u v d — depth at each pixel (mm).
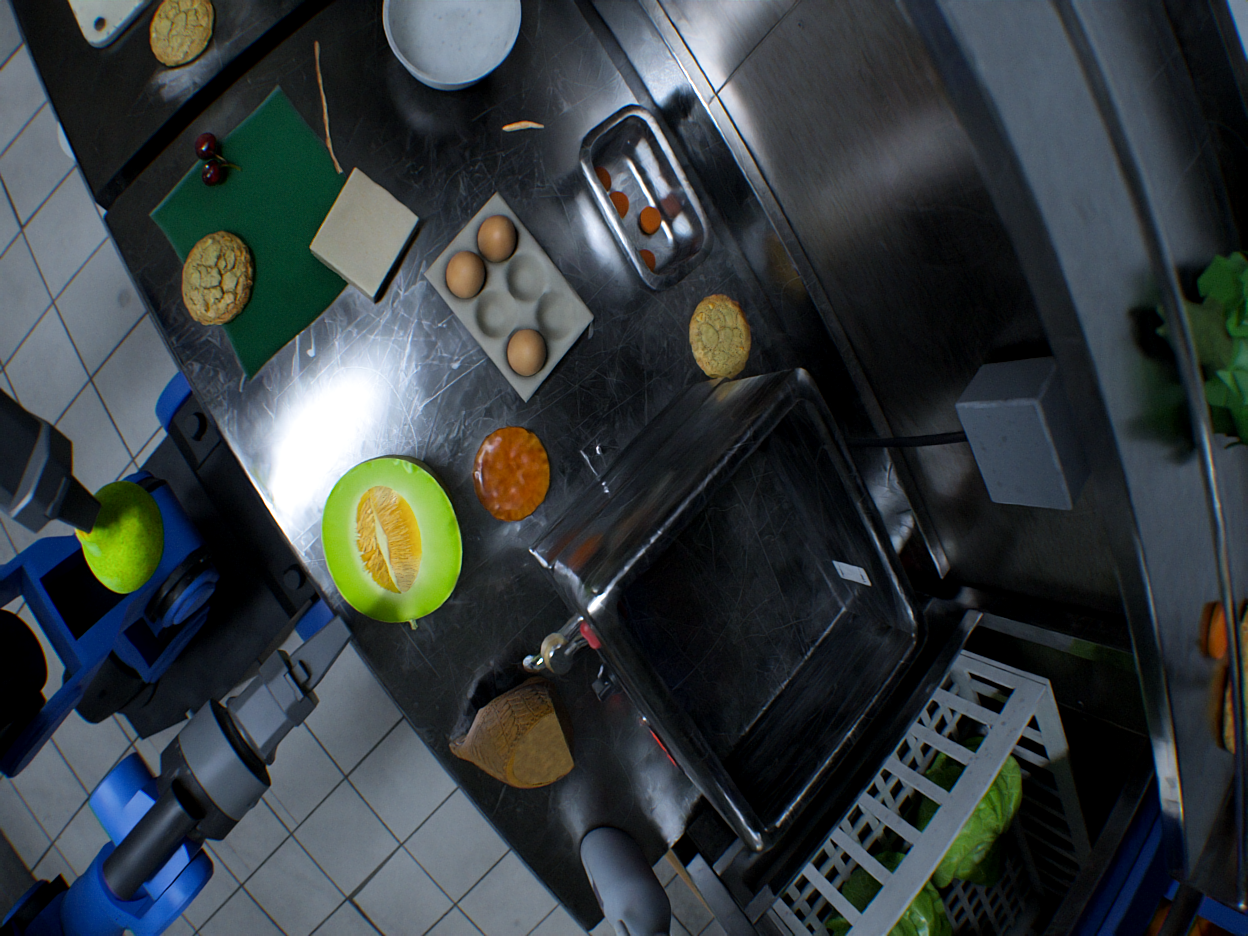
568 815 752
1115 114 153
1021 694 653
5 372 1163
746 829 520
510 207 708
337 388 657
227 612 1237
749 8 551
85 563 690
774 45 557
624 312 753
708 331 767
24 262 1167
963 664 761
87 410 1250
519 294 705
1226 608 195
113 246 1254
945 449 686
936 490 743
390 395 675
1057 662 685
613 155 740
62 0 514
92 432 1257
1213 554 258
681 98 695
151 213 578
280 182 625
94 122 546
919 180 510
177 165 586
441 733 702
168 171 583
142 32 557
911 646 573
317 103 634
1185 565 244
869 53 472
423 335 684
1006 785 725
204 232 600
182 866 425
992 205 455
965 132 206
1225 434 261
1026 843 878
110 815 405
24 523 277
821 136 582
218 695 1232
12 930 387
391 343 674
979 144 204
